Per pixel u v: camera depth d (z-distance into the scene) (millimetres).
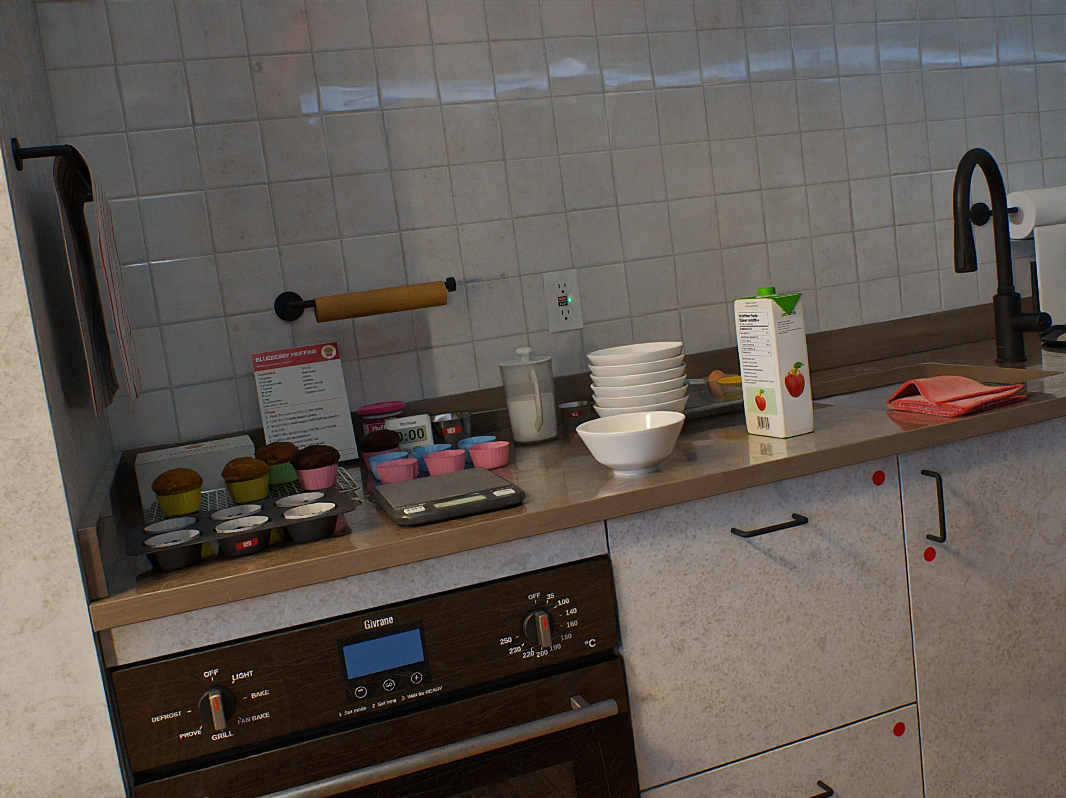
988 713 1541
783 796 1425
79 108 1645
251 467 1436
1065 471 1554
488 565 1252
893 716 1479
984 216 2262
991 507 1510
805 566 1407
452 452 1568
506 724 1265
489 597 1247
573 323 1956
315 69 1765
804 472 1365
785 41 2069
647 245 2001
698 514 1344
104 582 1100
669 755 1358
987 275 2287
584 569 1286
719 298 2063
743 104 2048
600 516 1269
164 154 1694
